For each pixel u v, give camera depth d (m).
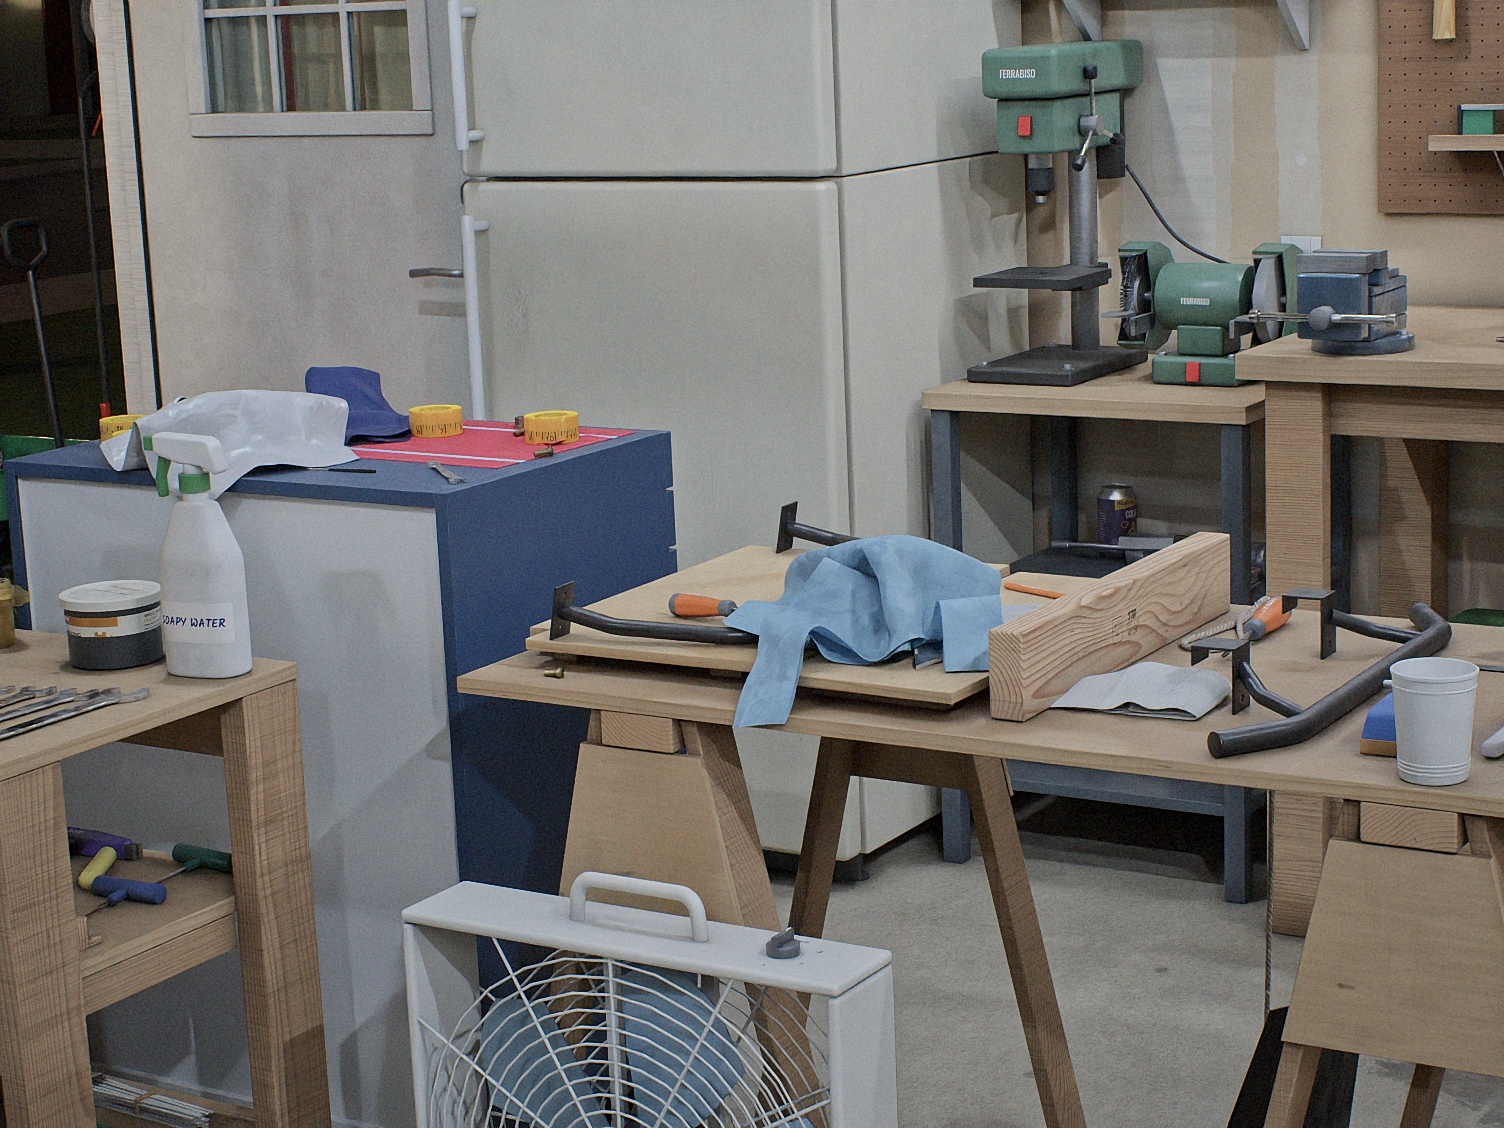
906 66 4.522
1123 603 2.916
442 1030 2.976
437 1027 2.969
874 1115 2.729
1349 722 2.690
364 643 3.271
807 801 4.563
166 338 5.703
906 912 4.497
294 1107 3.171
